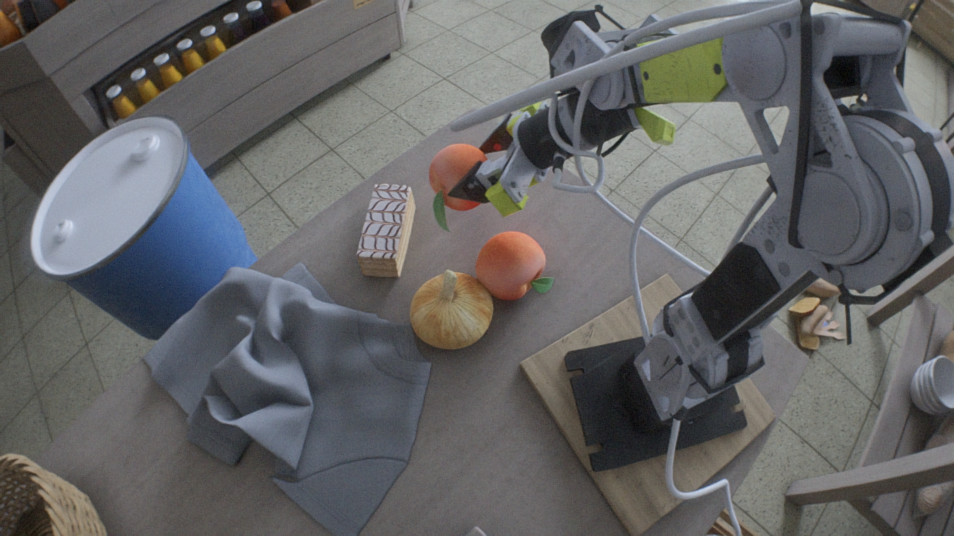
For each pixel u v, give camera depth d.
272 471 0.414
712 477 0.411
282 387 0.414
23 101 0.979
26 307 1.308
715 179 1.609
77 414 1.121
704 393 0.311
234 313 0.491
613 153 1.661
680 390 0.325
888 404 0.904
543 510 0.401
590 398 0.439
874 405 1.151
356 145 1.677
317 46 1.567
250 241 1.459
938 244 0.134
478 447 0.433
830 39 0.130
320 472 0.414
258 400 0.417
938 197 0.127
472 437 0.438
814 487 0.929
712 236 1.476
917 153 0.128
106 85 1.290
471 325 0.447
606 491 0.400
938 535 0.707
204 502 0.392
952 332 0.954
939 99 2.113
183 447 0.419
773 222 0.205
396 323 0.491
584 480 0.415
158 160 0.725
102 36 0.990
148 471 0.402
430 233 0.559
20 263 1.413
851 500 0.834
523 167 0.416
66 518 0.298
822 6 2.576
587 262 0.539
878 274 0.149
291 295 0.469
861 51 0.141
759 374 0.466
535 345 0.487
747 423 0.420
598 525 0.393
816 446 1.103
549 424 0.444
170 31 1.172
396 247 0.499
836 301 1.346
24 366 1.186
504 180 0.387
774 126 1.789
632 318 0.492
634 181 1.592
